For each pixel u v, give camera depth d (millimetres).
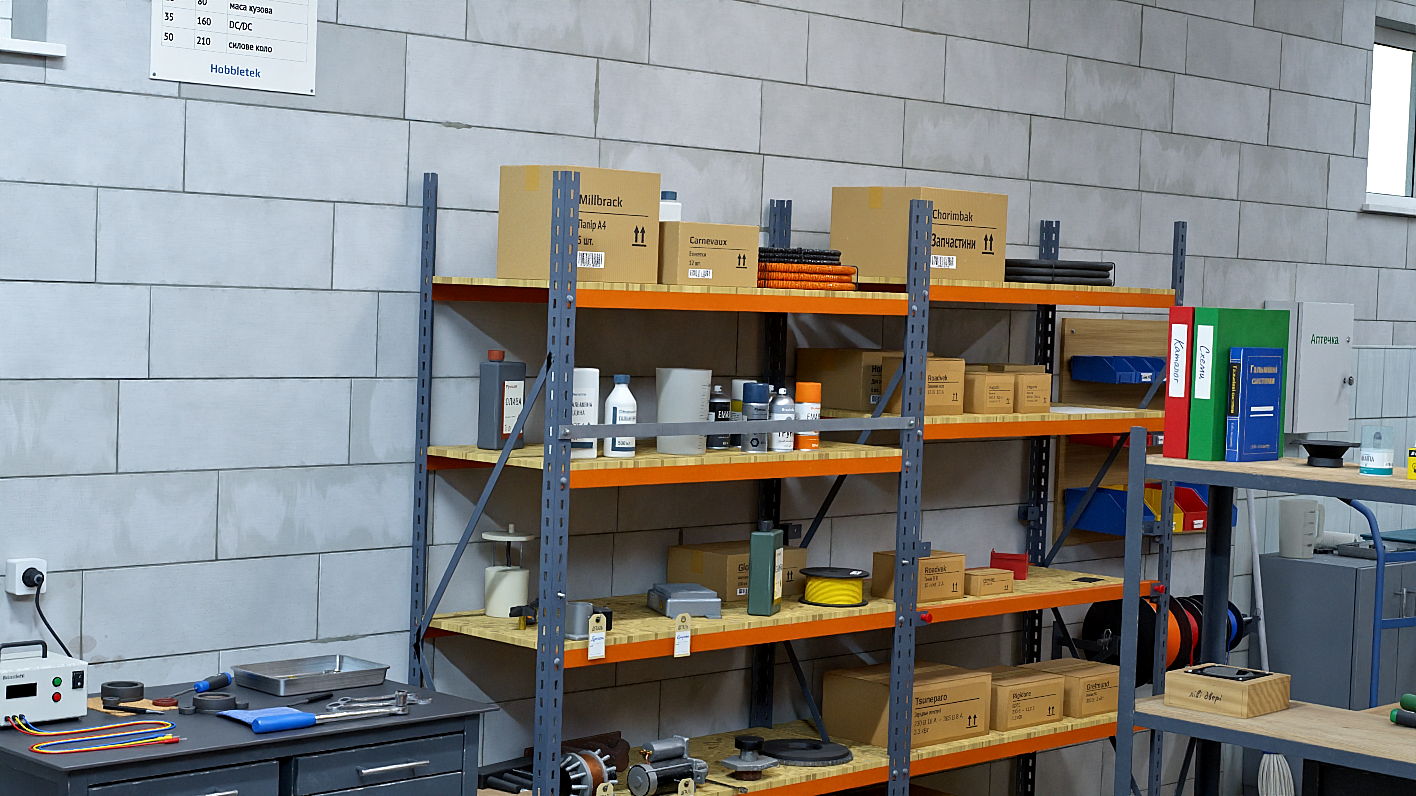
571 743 5654
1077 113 7120
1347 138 8314
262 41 4962
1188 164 7581
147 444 4824
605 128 5704
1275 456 4742
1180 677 4715
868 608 5740
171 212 4831
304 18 5036
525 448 5371
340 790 4536
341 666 5099
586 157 5662
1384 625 7085
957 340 6760
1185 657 7133
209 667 4967
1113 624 7138
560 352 4945
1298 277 8125
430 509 5378
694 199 5942
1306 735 4464
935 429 5887
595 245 5143
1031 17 6921
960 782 6899
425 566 5347
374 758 4583
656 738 5961
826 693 6119
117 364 4760
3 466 4590
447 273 5372
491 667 5542
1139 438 4721
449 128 5351
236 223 4949
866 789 6584
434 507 5388
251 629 5039
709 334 6012
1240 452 4644
